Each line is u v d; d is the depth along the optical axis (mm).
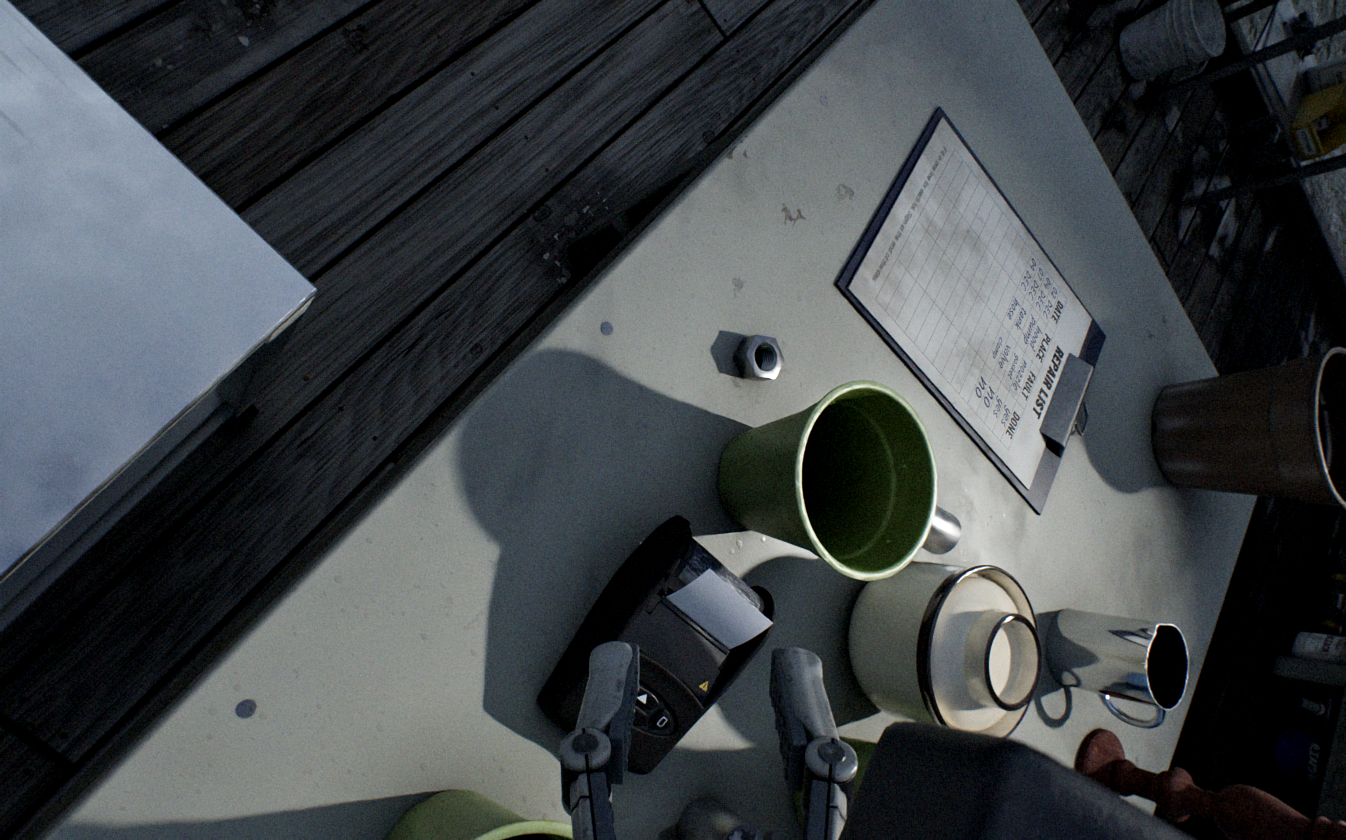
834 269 602
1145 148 2663
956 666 498
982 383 679
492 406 445
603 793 161
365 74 1268
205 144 1134
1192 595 852
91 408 373
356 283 1230
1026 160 757
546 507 457
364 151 1256
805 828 156
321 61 1233
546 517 456
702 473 518
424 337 1280
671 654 442
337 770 384
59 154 375
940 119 685
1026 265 731
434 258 1301
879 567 449
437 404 1281
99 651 1010
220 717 360
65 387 368
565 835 330
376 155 1265
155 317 391
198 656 1069
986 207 706
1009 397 698
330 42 1243
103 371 377
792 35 1800
